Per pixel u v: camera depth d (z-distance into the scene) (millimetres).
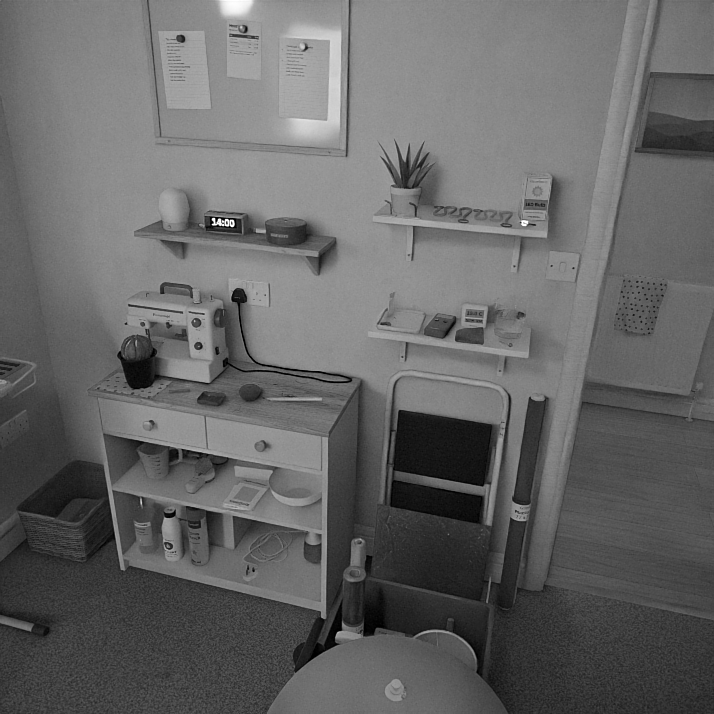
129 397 2025
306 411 1978
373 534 2450
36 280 2402
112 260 2278
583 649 2131
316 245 1929
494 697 1401
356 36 1774
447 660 1411
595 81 1667
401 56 1764
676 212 3158
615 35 1615
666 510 2802
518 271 1917
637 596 2345
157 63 1941
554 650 2124
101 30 1955
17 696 1917
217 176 2046
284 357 2253
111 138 2090
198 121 1980
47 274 2377
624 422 3468
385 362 2156
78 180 2184
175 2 1855
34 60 2051
